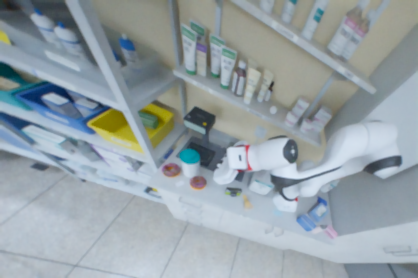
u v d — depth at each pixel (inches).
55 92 29.50
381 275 63.42
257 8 16.66
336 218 44.58
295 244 53.54
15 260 39.59
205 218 48.14
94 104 30.41
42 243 42.95
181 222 60.10
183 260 53.83
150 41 28.00
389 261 52.72
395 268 58.76
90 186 54.49
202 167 37.11
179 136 39.68
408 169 30.65
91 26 13.83
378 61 24.09
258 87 31.01
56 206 48.16
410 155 27.13
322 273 72.81
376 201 34.69
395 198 31.02
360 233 36.30
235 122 39.42
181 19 24.57
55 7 22.62
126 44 22.18
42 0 21.31
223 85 26.31
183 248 55.74
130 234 51.80
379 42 22.33
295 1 18.62
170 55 29.29
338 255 60.66
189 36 21.20
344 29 17.39
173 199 38.58
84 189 53.34
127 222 53.23
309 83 28.58
